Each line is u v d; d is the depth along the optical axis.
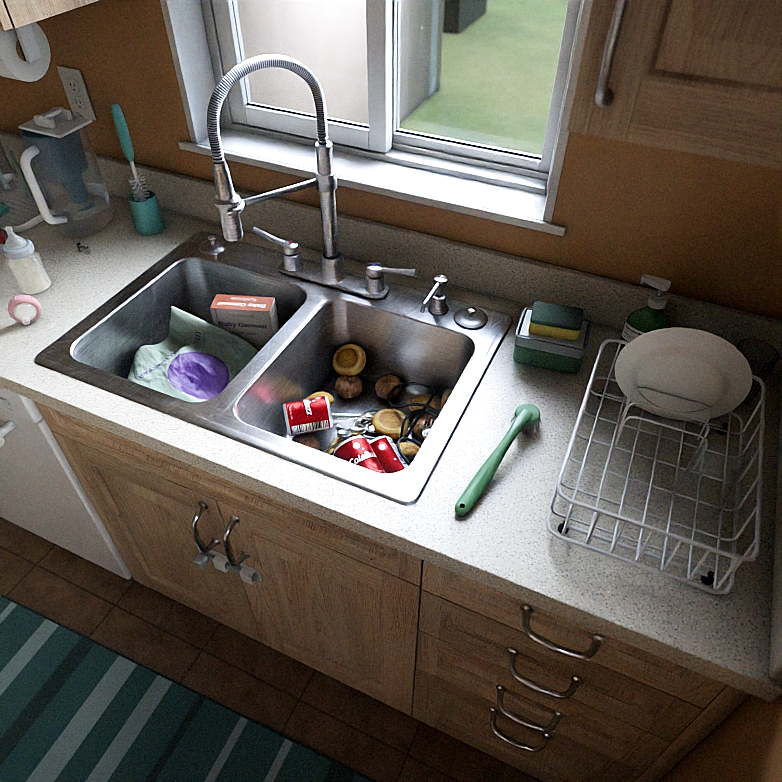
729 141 0.699
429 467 1.014
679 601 0.857
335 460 1.026
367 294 1.328
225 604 1.587
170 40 1.298
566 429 1.077
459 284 1.360
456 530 0.936
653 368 0.979
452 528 0.938
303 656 1.568
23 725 1.589
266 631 1.565
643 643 0.836
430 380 1.367
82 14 1.351
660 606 0.852
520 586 0.874
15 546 1.957
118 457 1.265
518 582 0.876
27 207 1.592
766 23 0.621
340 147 1.408
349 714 1.614
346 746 1.561
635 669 0.952
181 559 1.495
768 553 0.909
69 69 1.456
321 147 1.158
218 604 1.597
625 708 1.048
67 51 1.433
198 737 1.570
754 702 0.857
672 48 0.671
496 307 1.317
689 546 0.917
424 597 1.092
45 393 1.137
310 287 1.362
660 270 1.169
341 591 1.226
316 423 1.243
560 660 1.032
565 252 1.228
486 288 1.337
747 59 0.648
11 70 1.199
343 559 1.131
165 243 1.490
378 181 1.315
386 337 1.347
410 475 1.004
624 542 0.922
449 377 1.338
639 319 1.149
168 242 1.493
